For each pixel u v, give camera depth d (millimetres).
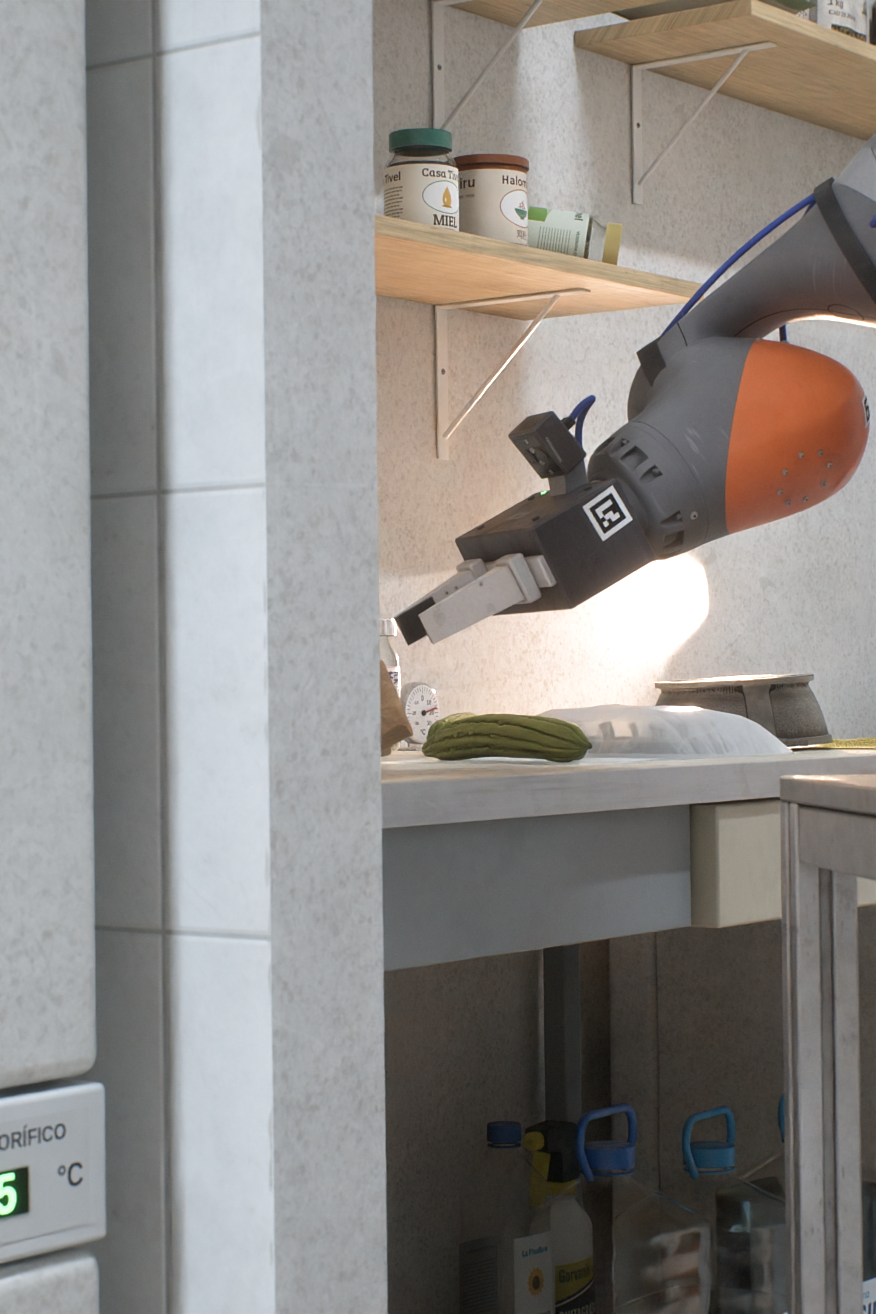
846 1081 1722
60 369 1440
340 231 1555
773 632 3397
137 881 1555
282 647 1507
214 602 1521
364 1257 1556
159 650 1546
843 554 3546
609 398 3107
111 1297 1567
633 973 2948
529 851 1973
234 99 1513
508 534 1893
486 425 2914
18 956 1408
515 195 2687
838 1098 1721
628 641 3130
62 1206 1430
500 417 2935
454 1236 2842
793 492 1966
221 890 1517
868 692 3595
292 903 1510
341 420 1553
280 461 1509
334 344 1549
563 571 1867
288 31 1521
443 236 2469
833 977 1725
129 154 1561
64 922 1435
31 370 1423
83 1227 1442
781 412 1941
